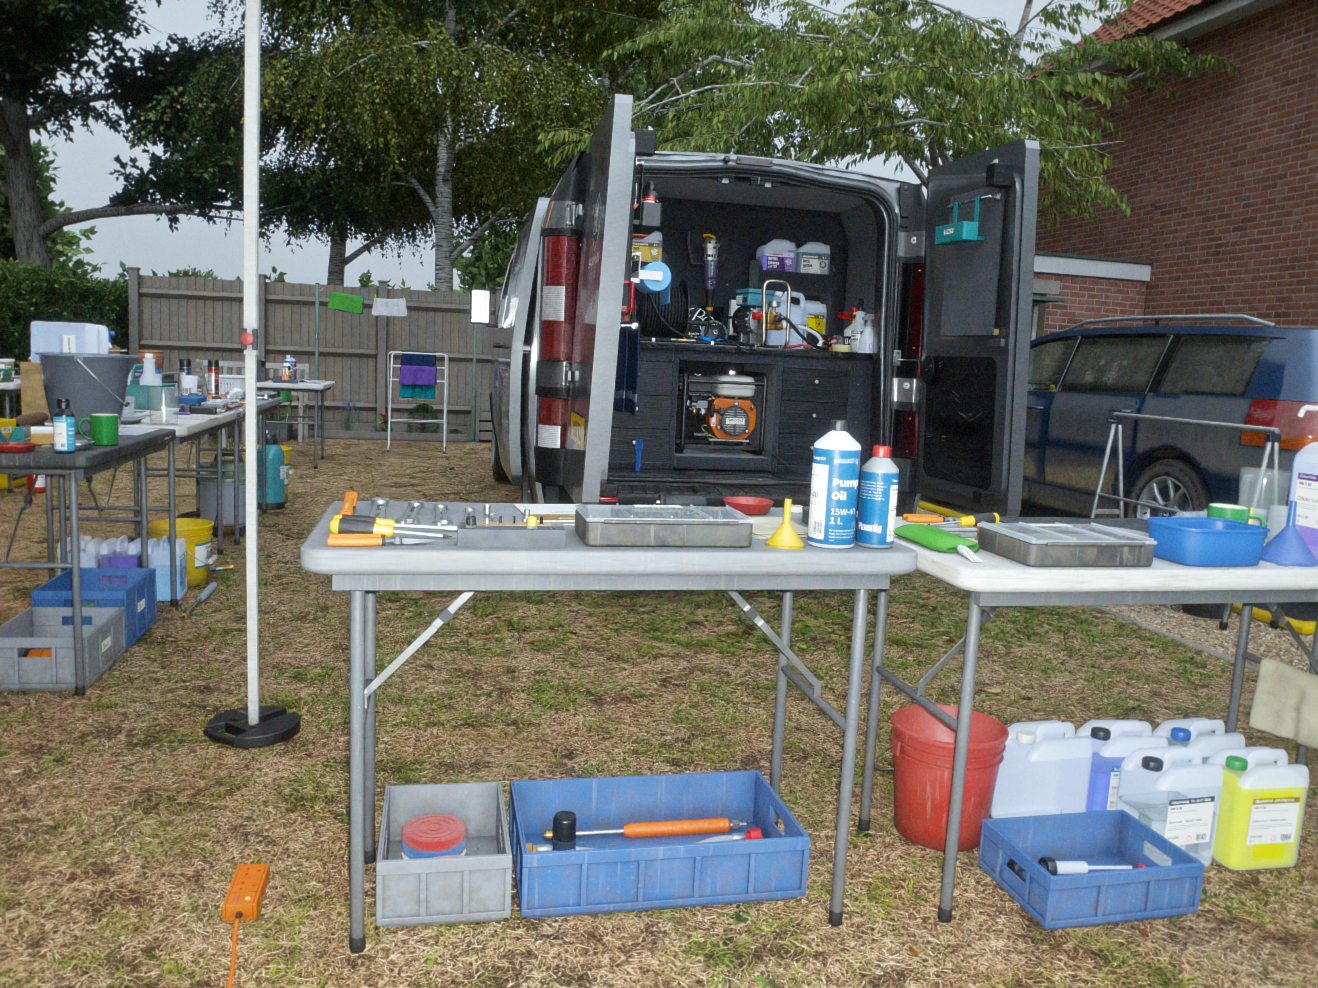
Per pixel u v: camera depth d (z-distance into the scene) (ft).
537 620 13.127
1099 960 6.087
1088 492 20.943
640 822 7.362
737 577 5.769
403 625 12.775
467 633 12.355
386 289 39.299
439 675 10.964
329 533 5.610
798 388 16.117
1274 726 7.956
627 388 12.653
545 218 14.116
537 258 17.346
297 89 32.985
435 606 13.899
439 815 7.031
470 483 27.041
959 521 7.420
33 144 113.696
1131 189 38.362
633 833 7.286
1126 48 32.261
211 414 14.920
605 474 11.628
